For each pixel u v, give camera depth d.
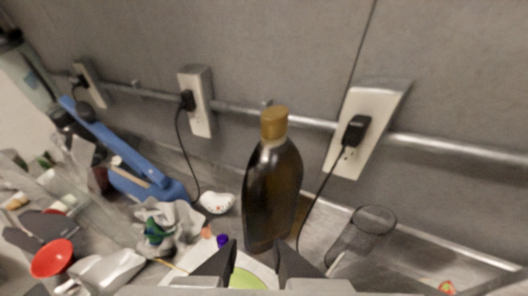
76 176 0.860
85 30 0.533
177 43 0.395
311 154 0.389
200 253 0.533
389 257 0.416
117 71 0.574
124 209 0.689
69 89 0.869
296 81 0.315
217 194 0.566
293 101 0.339
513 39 0.184
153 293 0.069
